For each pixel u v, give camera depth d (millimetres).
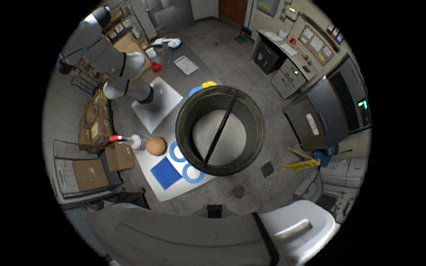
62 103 580
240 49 1799
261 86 1626
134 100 718
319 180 1057
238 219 69
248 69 1697
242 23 1562
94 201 652
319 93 670
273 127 1501
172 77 724
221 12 1688
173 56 767
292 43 930
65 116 705
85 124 1143
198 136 625
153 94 586
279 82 1379
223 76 1692
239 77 1674
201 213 95
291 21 629
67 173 467
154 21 1457
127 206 71
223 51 1802
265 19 1029
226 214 95
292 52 900
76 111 1107
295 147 1415
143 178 1488
